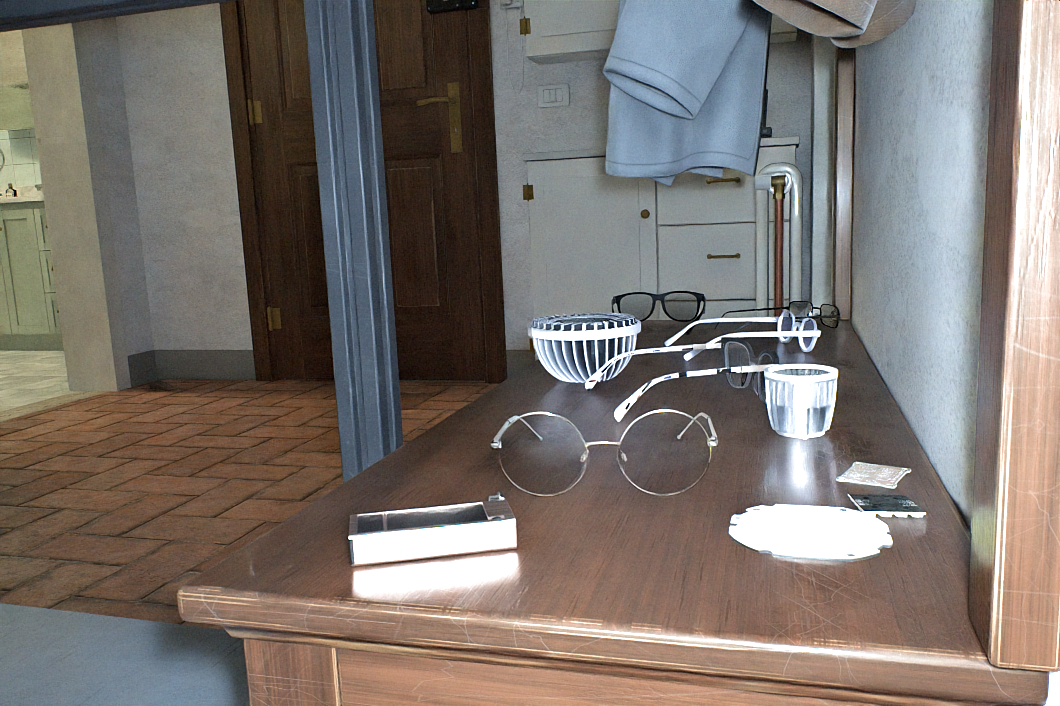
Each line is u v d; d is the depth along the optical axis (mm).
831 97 2090
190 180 3589
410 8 3221
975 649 315
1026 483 287
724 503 482
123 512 2007
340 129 760
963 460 464
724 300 3082
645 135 1071
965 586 367
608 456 585
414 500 511
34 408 3270
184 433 2762
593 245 2955
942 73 529
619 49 944
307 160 3432
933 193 559
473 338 3370
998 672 308
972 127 445
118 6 808
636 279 2935
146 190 3654
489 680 387
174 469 2349
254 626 393
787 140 2727
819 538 420
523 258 3261
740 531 435
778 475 528
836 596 363
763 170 2286
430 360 3435
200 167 3566
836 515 450
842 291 1197
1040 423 283
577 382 845
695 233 2861
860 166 1078
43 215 4694
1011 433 286
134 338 3664
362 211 757
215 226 3594
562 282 3006
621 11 1022
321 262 3496
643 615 353
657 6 929
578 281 2990
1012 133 274
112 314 3520
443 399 3110
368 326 774
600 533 445
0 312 4895
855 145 1153
